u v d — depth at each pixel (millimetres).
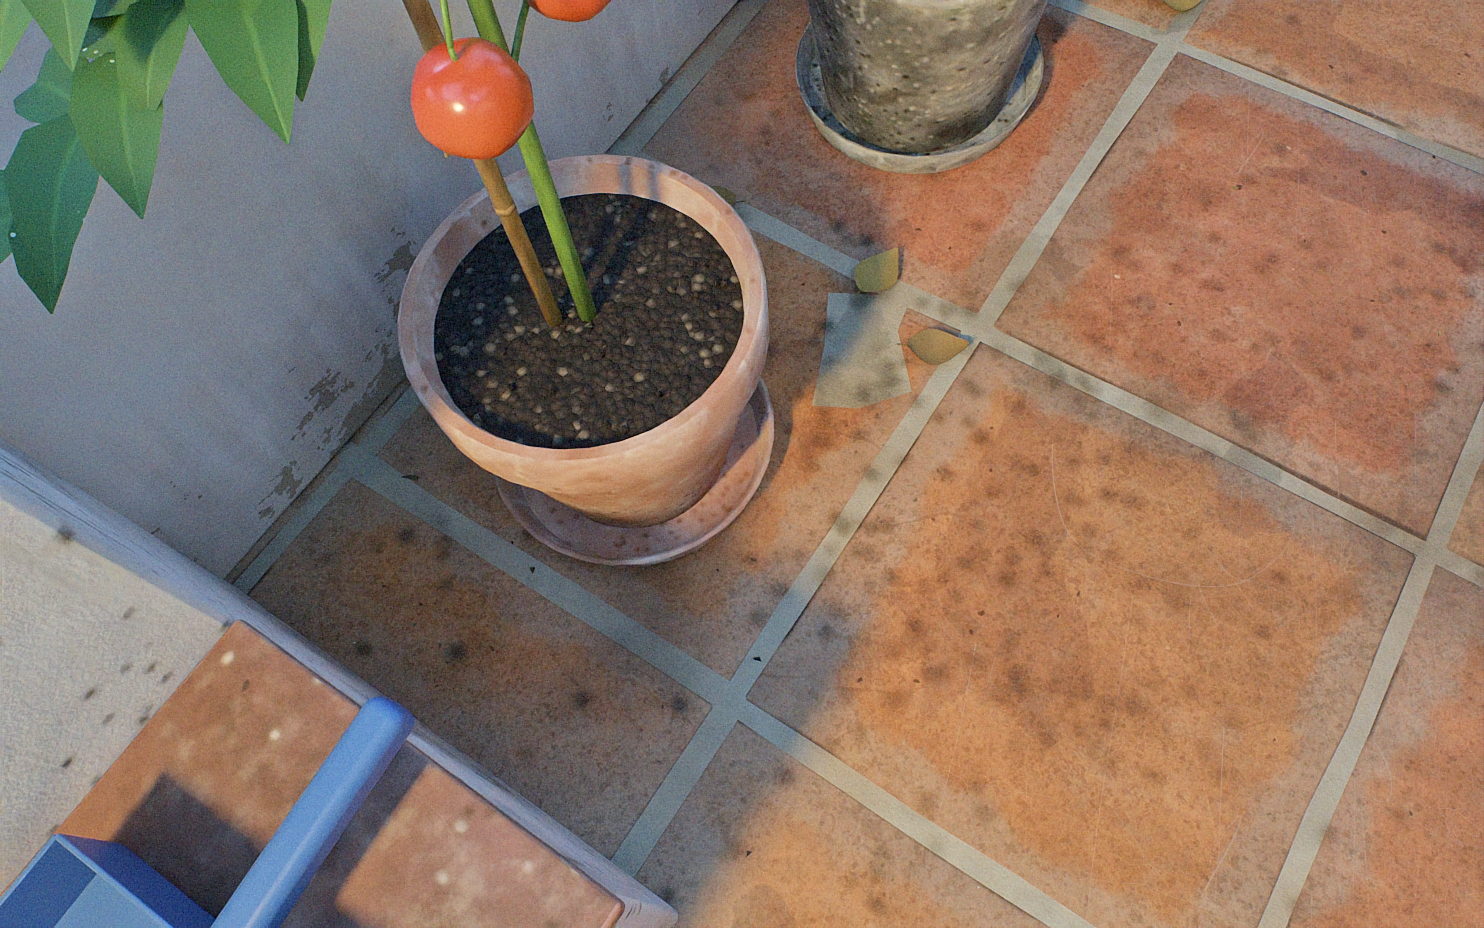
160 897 473
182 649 537
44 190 433
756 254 736
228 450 838
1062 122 1077
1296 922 755
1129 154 1054
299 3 424
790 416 953
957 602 868
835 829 799
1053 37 1127
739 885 787
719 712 843
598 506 801
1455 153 1033
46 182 433
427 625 888
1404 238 993
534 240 778
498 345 741
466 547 917
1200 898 765
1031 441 927
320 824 454
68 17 388
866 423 946
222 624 554
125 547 513
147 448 767
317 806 456
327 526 933
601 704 850
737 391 707
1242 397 933
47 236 435
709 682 854
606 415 712
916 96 975
